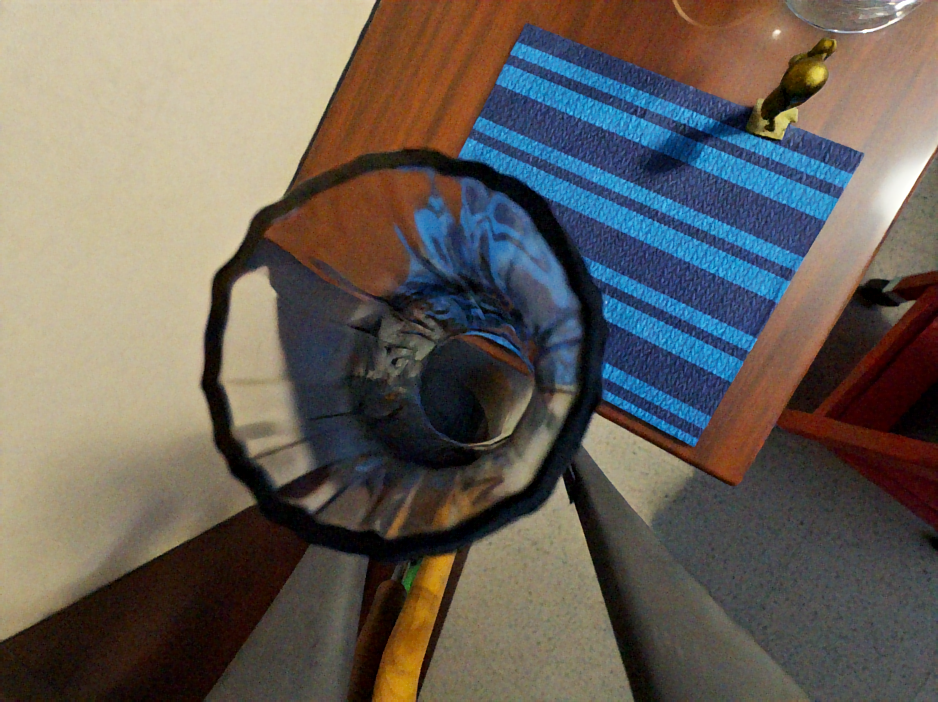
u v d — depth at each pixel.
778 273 0.273
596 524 0.124
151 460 0.373
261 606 0.425
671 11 0.290
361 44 0.332
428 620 0.261
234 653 0.369
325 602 0.110
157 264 0.286
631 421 0.292
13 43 0.177
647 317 0.287
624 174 0.291
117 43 0.209
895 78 0.266
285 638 0.104
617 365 0.290
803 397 0.937
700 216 0.282
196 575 0.422
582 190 0.296
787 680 0.089
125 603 0.363
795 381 0.274
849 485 0.919
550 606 1.031
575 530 1.022
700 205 0.282
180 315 0.324
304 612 0.108
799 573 0.935
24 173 0.201
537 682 1.034
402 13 0.325
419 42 0.323
